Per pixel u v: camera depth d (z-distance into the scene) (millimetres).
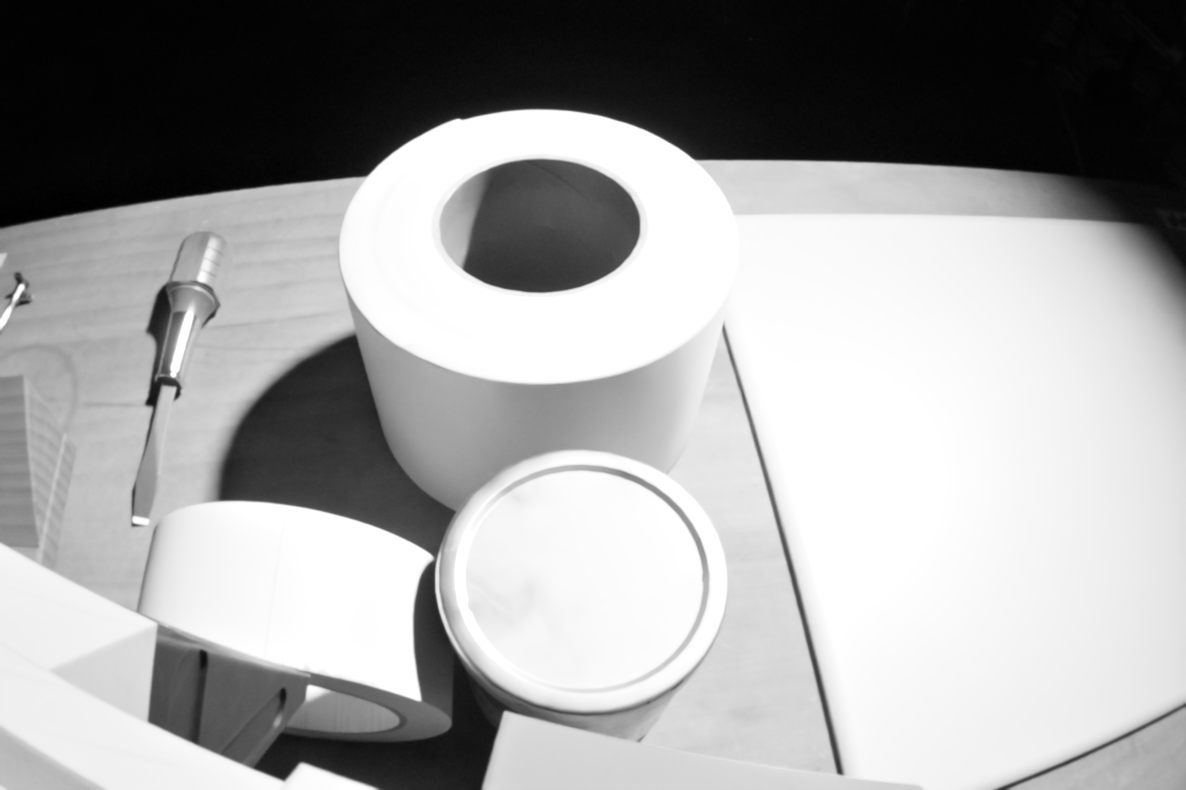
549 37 2108
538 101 1900
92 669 52
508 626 212
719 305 281
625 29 2164
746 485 358
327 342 392
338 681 198
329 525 218
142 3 2283
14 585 57
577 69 2006
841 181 501
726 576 224
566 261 370
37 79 1989
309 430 359
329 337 394
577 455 246
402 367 269
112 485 330
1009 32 2054
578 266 370
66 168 1696
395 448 338
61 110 1866
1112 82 1699
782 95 2005
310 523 216
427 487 337
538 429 275
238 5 2228
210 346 385
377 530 227
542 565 224
